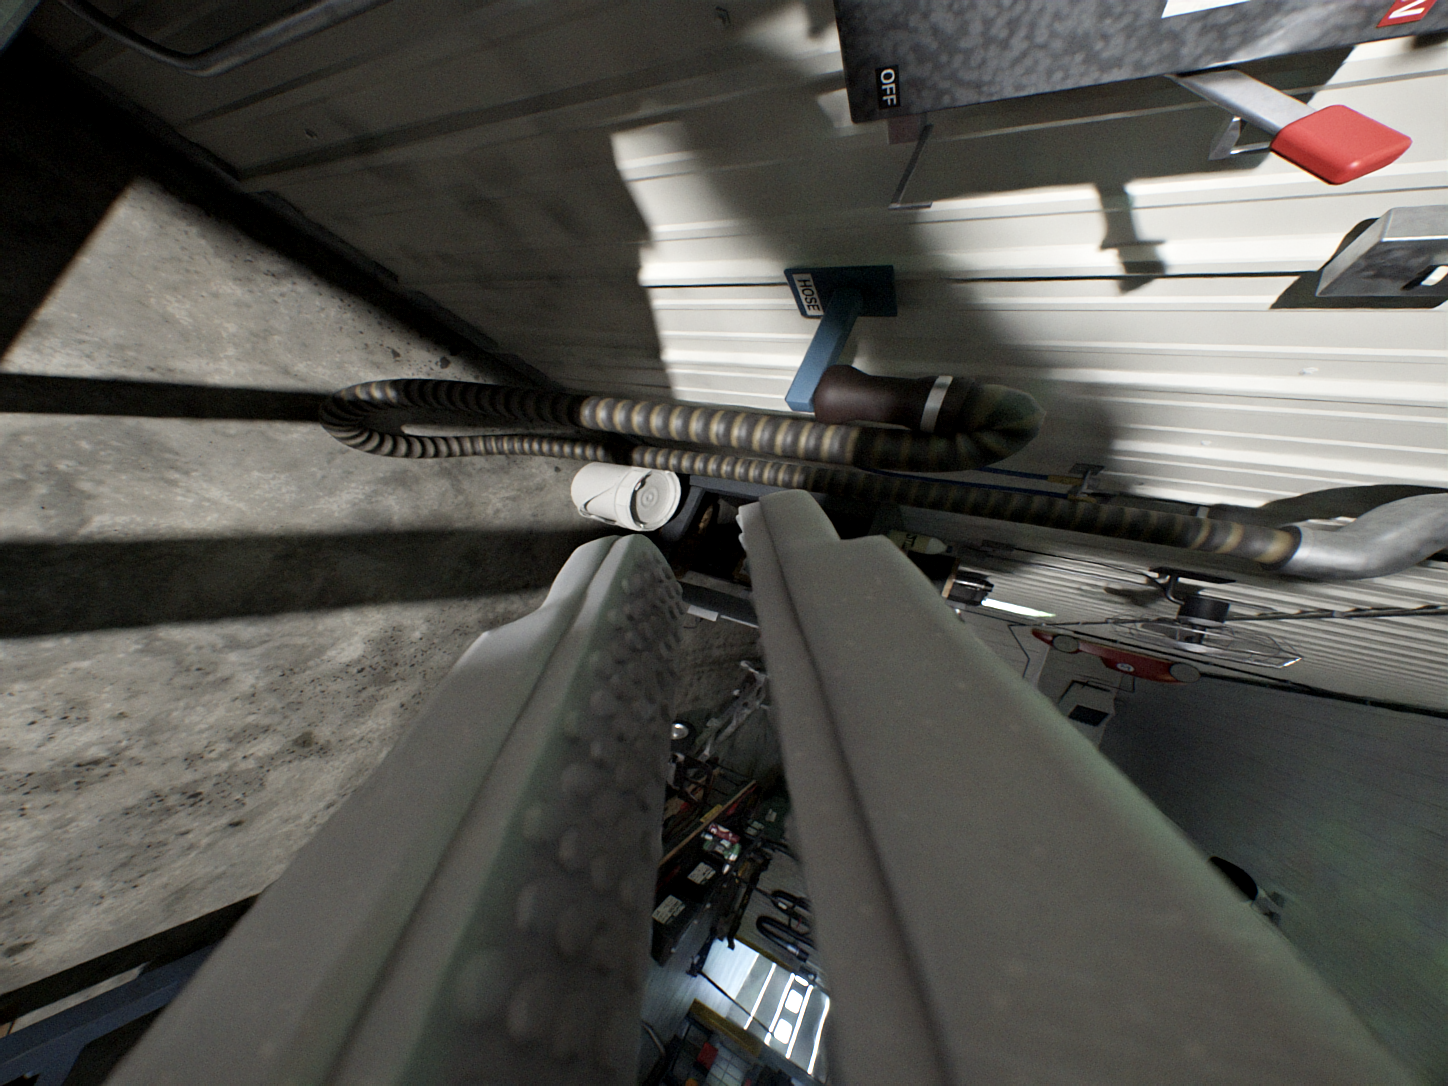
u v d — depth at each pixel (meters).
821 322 0.626
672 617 0.071
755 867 7.482
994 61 0.278
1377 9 0.220
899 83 0.302
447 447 1.188
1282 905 4.547
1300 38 0.236
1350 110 0.227
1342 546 0.675
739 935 7.686
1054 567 2.136
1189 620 1.545
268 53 0.488
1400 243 0.372
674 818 3.285
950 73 0.289
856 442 0.596
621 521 1.631
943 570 2.604
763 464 1.023
